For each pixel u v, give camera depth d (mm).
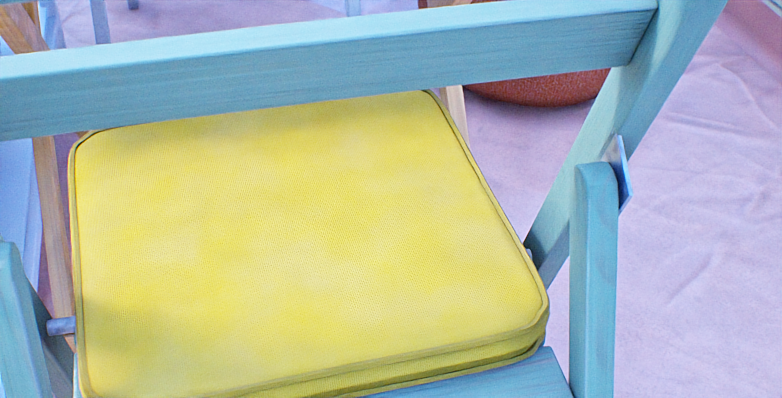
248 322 663
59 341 778
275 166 789
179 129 829
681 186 1542
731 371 1261
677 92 1738
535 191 1529
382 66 515
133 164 792
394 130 828
